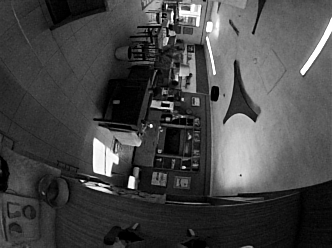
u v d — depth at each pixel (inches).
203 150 196.18
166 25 151.78
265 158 71.57
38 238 6.52
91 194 15.21
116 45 91.36
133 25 112.63
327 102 25.59
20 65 21.25
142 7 120.39
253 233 12.30
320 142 29.37
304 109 40.92
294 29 35.96
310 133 36.30
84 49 56.15
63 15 28.56
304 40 31.70
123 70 116.50
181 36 310.96
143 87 90.84
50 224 10.70
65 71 46.96
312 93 34.66
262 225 12.69
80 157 66.90
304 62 36.57
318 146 30.30
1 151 5.47
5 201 4.12
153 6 162.51
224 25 155.21
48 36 29.34
